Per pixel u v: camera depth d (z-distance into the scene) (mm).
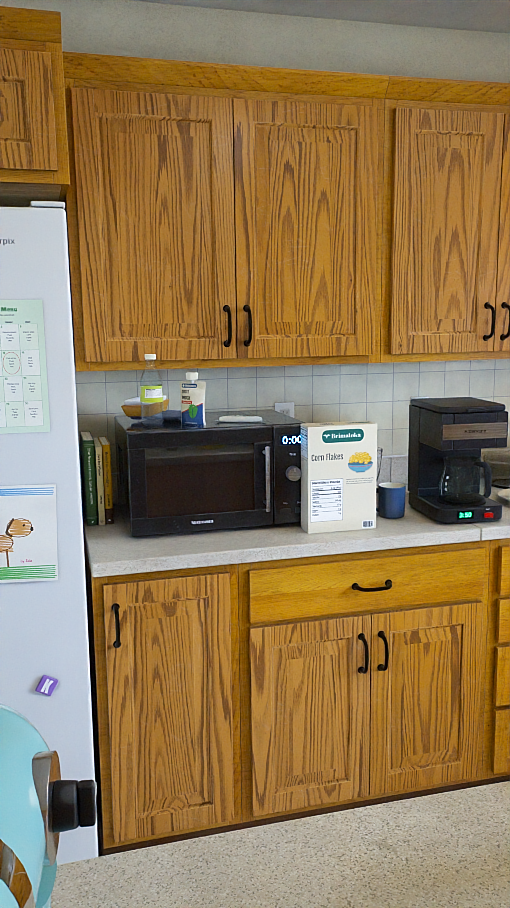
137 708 2120
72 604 1808
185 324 2275
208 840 948
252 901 851
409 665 2314
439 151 2389
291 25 2533
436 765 2396
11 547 1748
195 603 2114
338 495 2249
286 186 2285
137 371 2574
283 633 2189
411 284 2443
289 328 2361
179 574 2103
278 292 2330
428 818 985
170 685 2127
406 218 2396
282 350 2361
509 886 871
